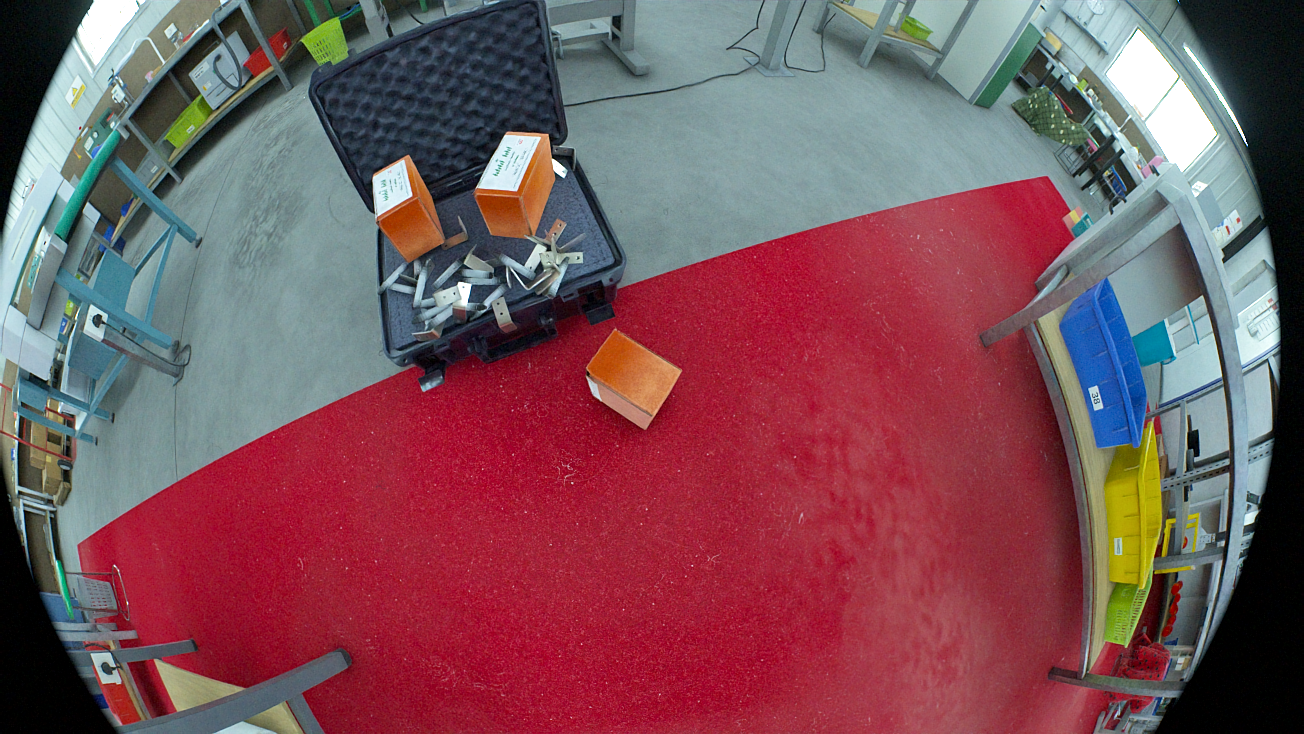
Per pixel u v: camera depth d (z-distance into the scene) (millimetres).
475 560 573
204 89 750
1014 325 652
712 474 649
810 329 757
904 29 1195
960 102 1382
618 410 656
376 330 713
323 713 368
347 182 873
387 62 422
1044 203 1143
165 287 727
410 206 504
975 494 633
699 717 477
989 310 821
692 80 1067
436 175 642
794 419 689
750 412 691
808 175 927
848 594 568
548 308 627
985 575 556
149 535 383
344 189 862
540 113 638
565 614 550
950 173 1042
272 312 715
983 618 511
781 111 1036
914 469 657
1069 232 1107
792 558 597
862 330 764
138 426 512
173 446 534
